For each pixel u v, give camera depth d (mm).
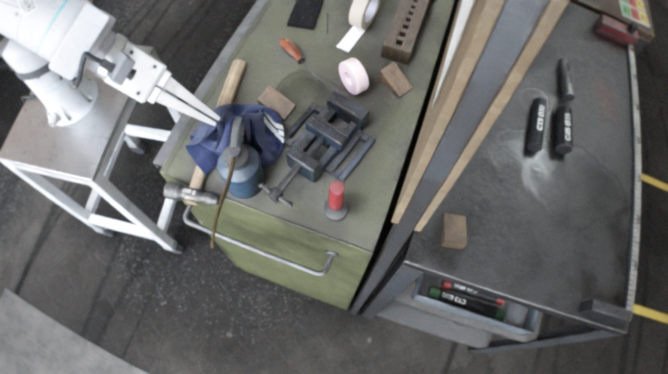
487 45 233
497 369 1382
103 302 1441
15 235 1531
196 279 1498
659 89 1975
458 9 607
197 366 1365
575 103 841
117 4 2108
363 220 718
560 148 770
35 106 986
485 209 731
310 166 702
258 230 841
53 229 1552
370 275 842
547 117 821
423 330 1330
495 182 754
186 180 740
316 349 1408
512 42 223
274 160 743
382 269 763
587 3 994
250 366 1375
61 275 1474
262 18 912
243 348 1401
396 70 826
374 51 876
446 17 931
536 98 813
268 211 720
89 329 1394
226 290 1486
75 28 438
